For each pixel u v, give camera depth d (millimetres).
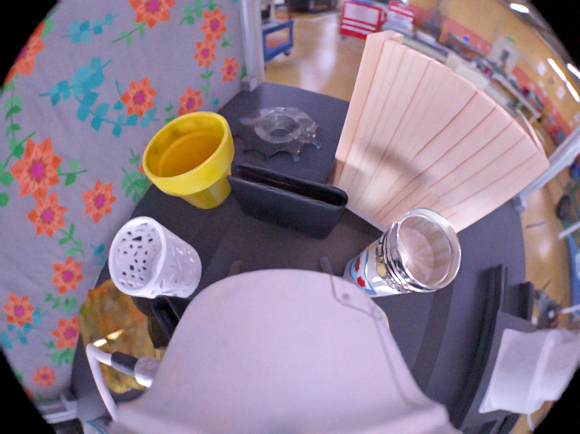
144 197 257
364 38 2461
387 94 112
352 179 208
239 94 370
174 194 180
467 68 898
